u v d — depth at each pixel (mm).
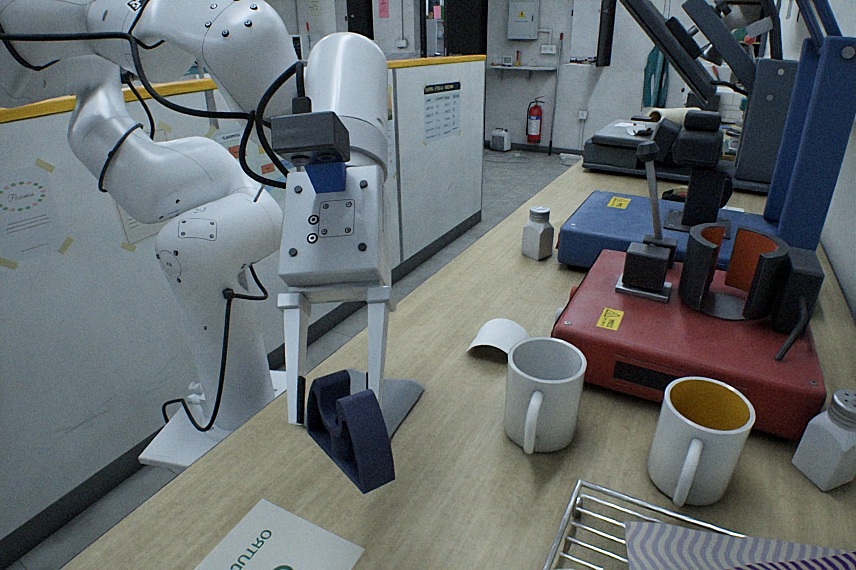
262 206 636
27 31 418
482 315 778
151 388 1466
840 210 965
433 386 621
